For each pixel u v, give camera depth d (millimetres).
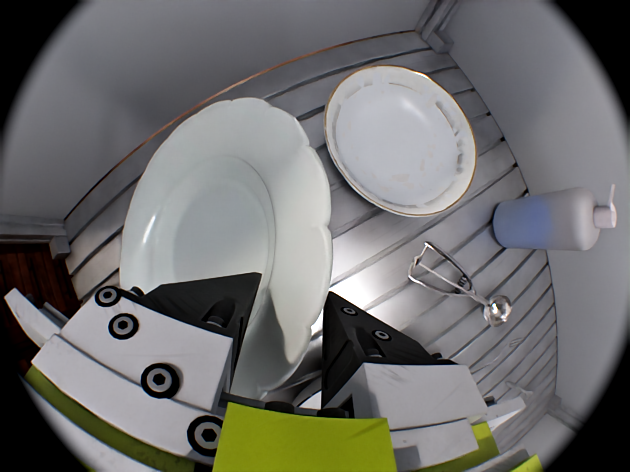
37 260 451
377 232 325
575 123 178
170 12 139
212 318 57
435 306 328
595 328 216
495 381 330
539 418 338
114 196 306
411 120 320
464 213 333
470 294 308
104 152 260
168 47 182
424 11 284
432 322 326
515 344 325
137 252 182
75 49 95
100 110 191
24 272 370
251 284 95
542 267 342
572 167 219
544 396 339
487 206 336
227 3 167
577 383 253
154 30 148
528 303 338
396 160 319
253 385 98
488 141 341
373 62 347
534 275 340
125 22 114
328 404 66
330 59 330
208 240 178
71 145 193
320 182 103
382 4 252
